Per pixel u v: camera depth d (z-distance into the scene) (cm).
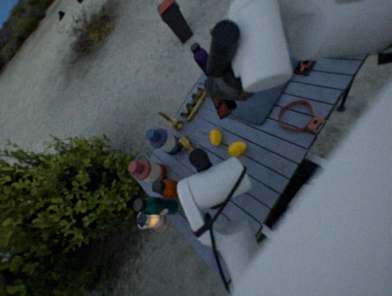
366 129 6.0
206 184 28.1
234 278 26.5
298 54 27.0
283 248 5.9
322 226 5.2
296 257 5.3
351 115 117.3
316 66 69.1
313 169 99.9
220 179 28.0
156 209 68.0
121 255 177.8
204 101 94.1
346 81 61.8
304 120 64.3
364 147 5.7
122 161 170.8
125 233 185.3
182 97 213.7
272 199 60.8
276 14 21.1
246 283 6.3
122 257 176.2
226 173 28.3
